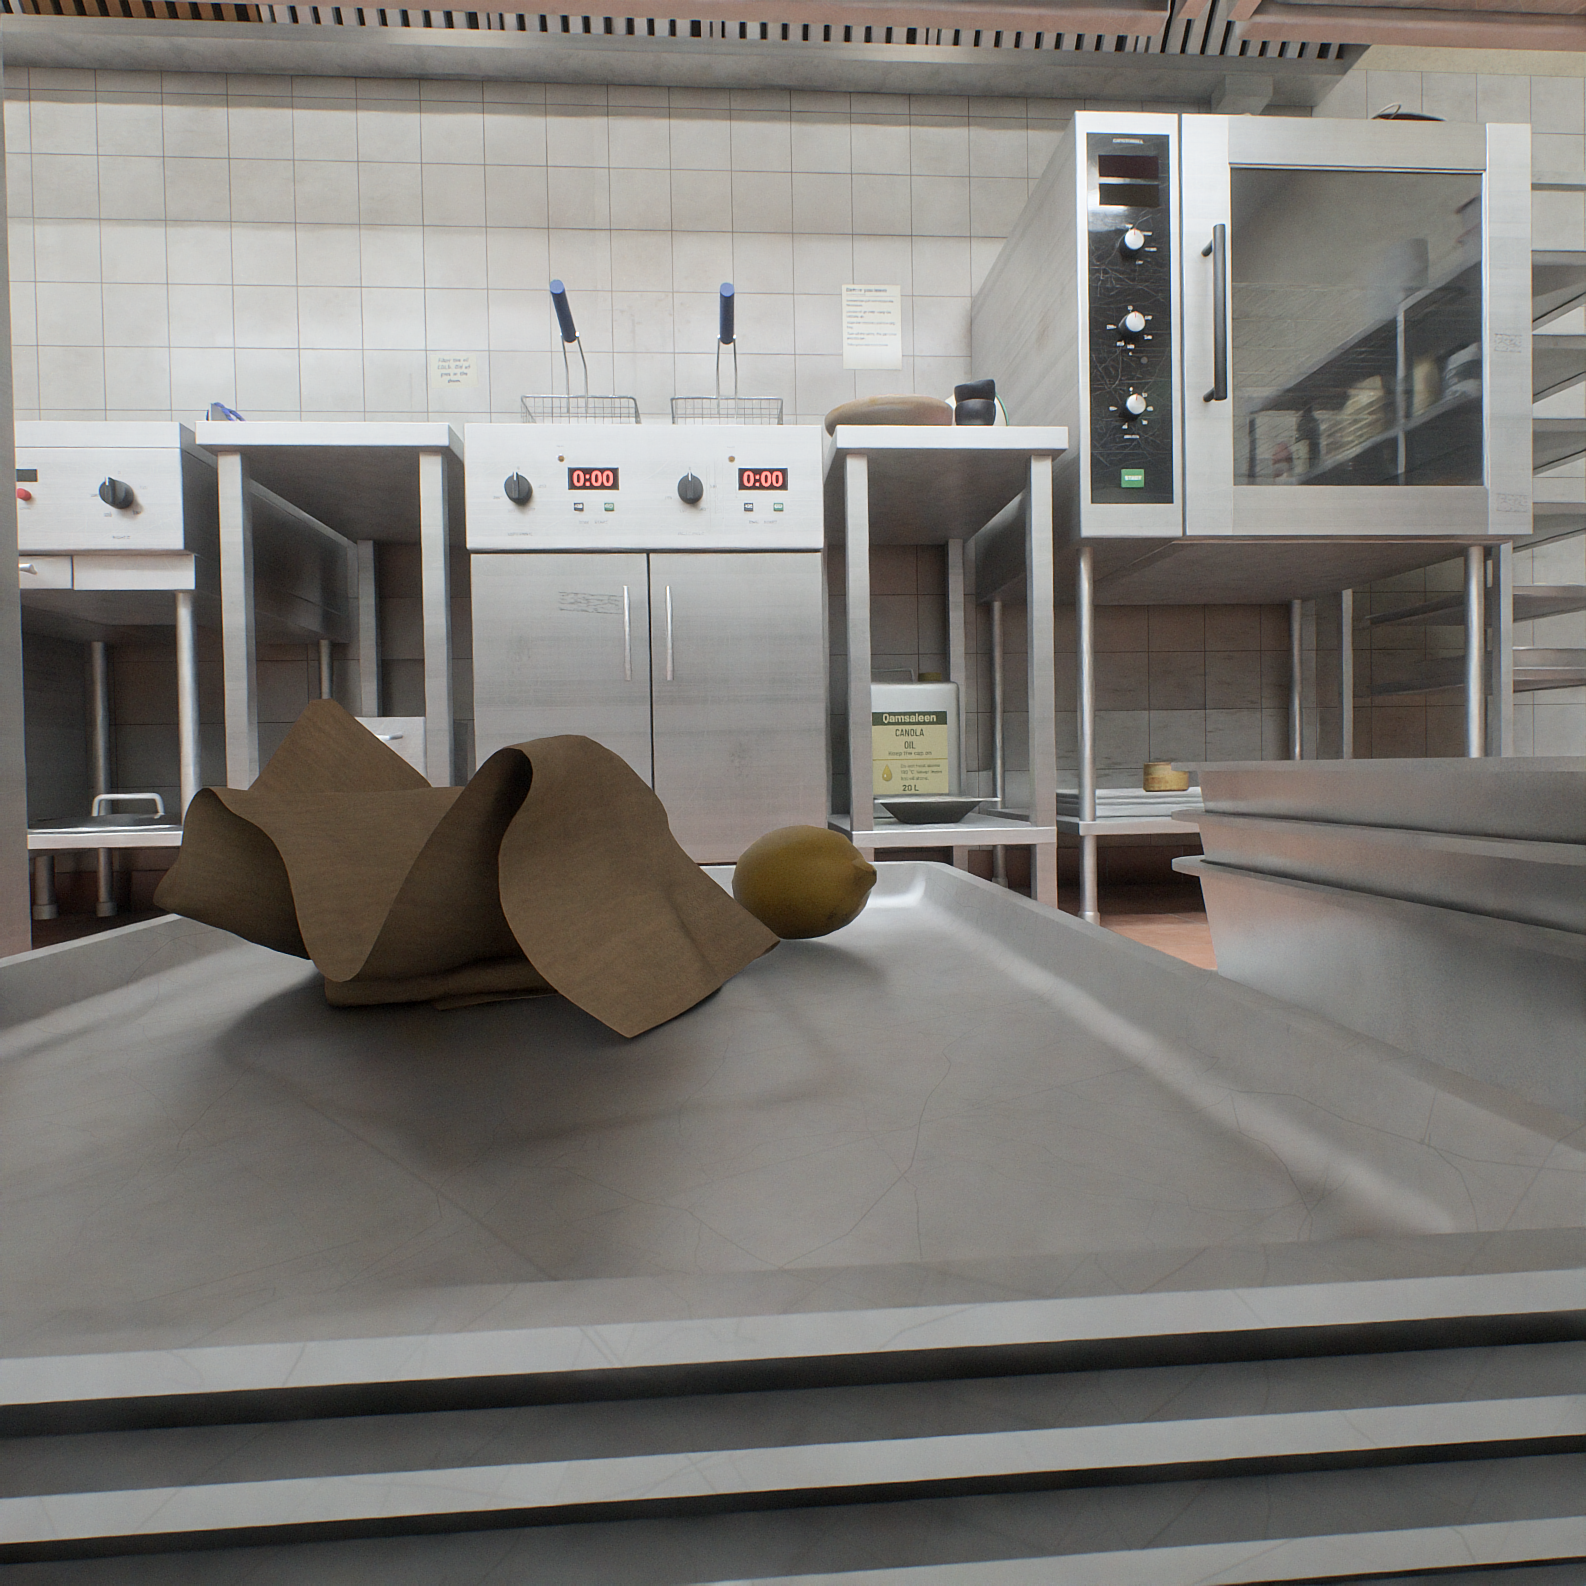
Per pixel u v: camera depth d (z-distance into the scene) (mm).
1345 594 2563
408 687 2508
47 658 2315
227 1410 103
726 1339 96
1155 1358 110
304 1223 168
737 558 1800
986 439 1815
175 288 2451
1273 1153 188
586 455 1764
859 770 1840
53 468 1700
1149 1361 110
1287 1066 198
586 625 1782
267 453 1770
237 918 337
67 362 2436
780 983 349
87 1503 92
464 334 2503
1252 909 451
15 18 2301
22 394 2430
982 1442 98
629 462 1770
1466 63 2679
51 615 2000
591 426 1764
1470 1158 150
